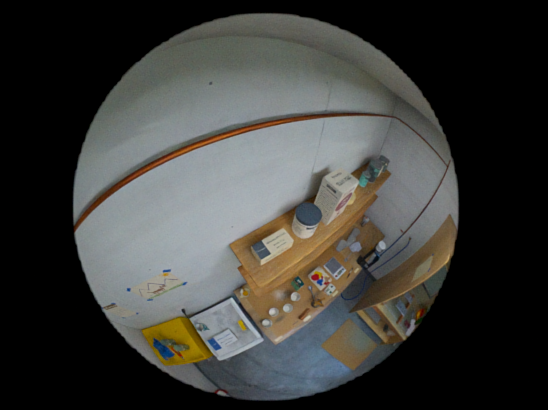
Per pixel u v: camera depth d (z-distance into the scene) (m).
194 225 0.529
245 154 0.468
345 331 1.639
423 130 0.756
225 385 0.995
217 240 0.670
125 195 0.294
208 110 0.310
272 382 1.116
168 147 0.309
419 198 1.113
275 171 0.603
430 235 1.038
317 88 0.427
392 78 0.235
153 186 0.342
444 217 0.795
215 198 0.511
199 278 0.801
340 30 0.072
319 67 0.359
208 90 0.273
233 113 0.353
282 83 0.356
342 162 0.918
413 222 1.239
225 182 0.494
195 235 0.564
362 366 1.045
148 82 0.169
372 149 1.155
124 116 0.182
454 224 0.605
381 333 1.337
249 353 1.484
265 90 0.350
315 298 1.158
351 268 1.436
